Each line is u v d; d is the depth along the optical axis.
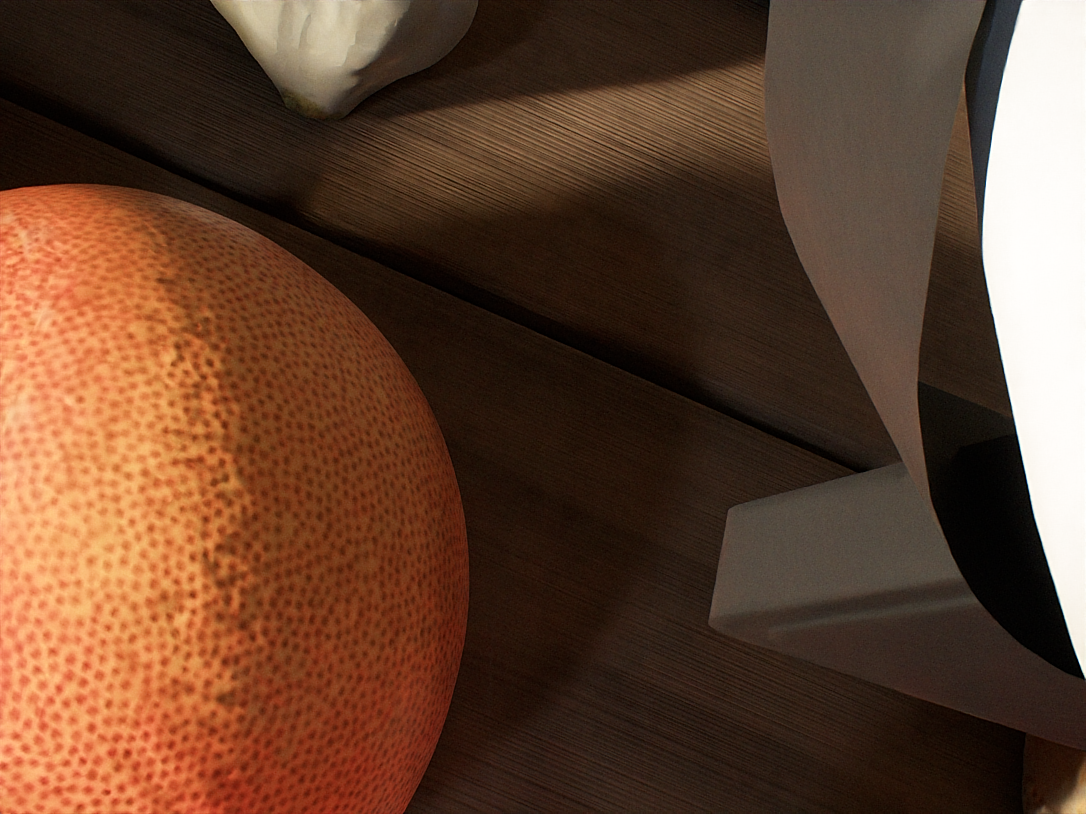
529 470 0.306
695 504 0.311
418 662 0.200
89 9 0.334
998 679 0.061
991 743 0.302
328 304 0.210
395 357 0.218
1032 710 0.064
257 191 0.325
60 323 0.185
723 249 0.343
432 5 0.313
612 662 0.292
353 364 0.204
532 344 0.320
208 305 0.193
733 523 0.063
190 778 0.179
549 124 0.348
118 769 0.176
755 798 0.286
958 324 0.348
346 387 0.200
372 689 0.193
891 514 0.055
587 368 0.320
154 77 0.329
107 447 0.179
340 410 0.197
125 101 0.325
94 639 0.174
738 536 0.062
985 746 0.301
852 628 0.058
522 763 0.279
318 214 0.325
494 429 0.309
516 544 0.298
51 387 0.181
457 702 0.281
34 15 0.330
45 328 0.185
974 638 0.056
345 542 0.191
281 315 0.199
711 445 0.319
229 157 0.324
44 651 0.173
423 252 0.325
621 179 0.345
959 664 0.060
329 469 0.191
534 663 0.288
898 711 0.300
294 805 0.188
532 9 0.363
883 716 0.299
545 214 0.336
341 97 0.325
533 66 0.355
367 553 0.193
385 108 0.340
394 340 0.313
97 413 0.180
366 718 0.193
